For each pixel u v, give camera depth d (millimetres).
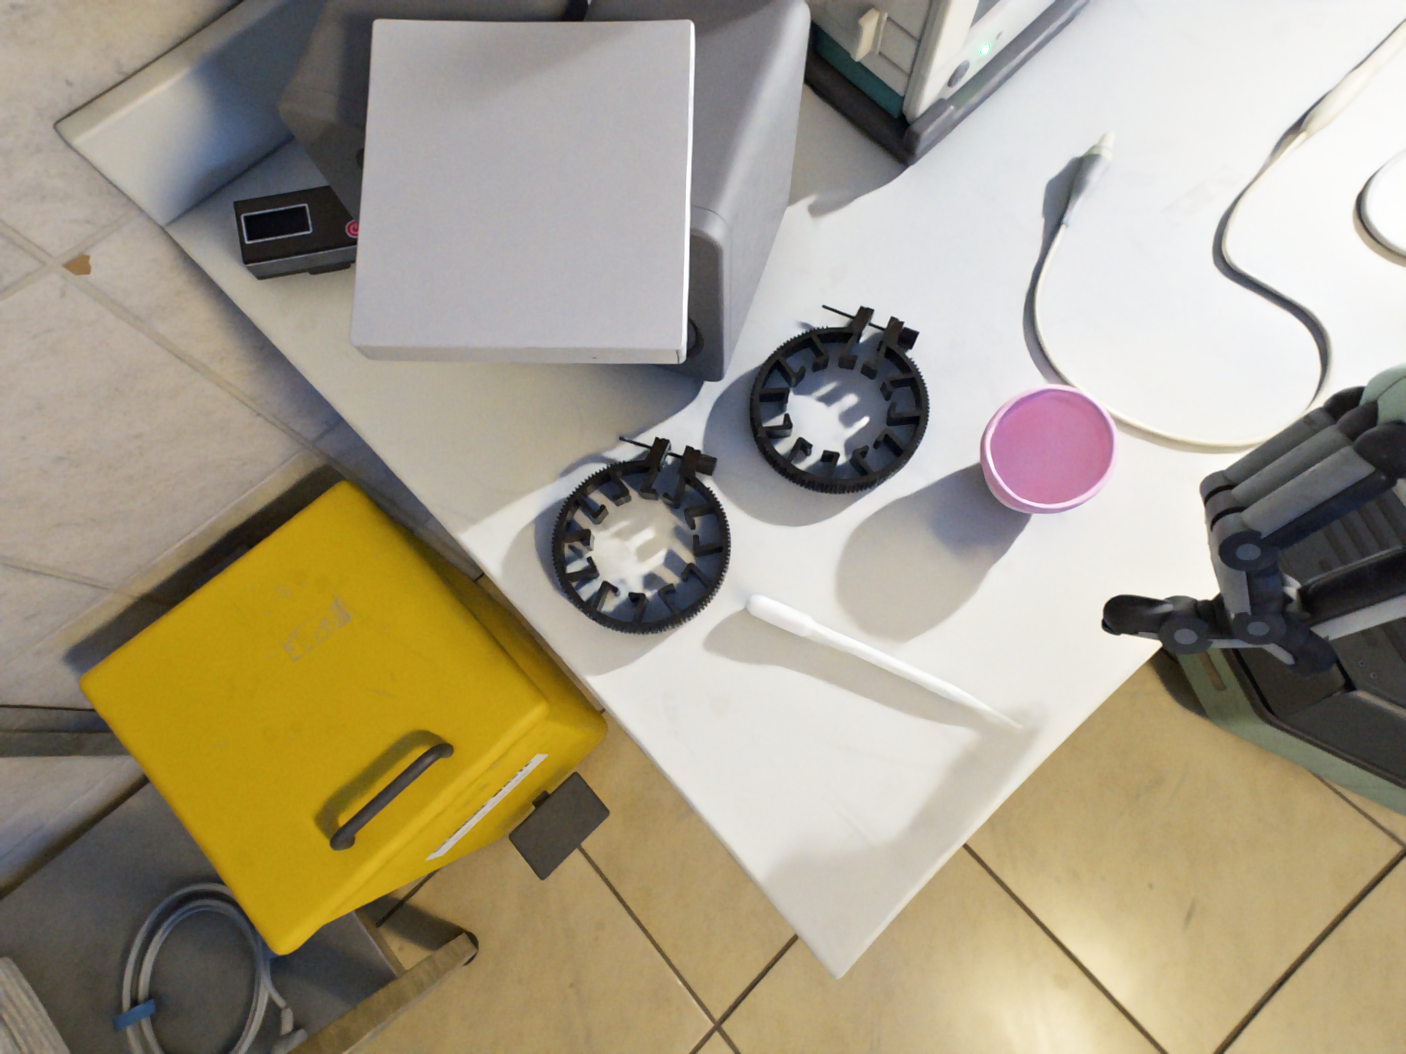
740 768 460
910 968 1241
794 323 530
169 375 678
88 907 1076
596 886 1289
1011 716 460
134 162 528
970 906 1258
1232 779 1290
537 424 521
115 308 611
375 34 387
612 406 521
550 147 370
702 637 480
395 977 1034
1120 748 1306
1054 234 536
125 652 793
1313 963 1229
